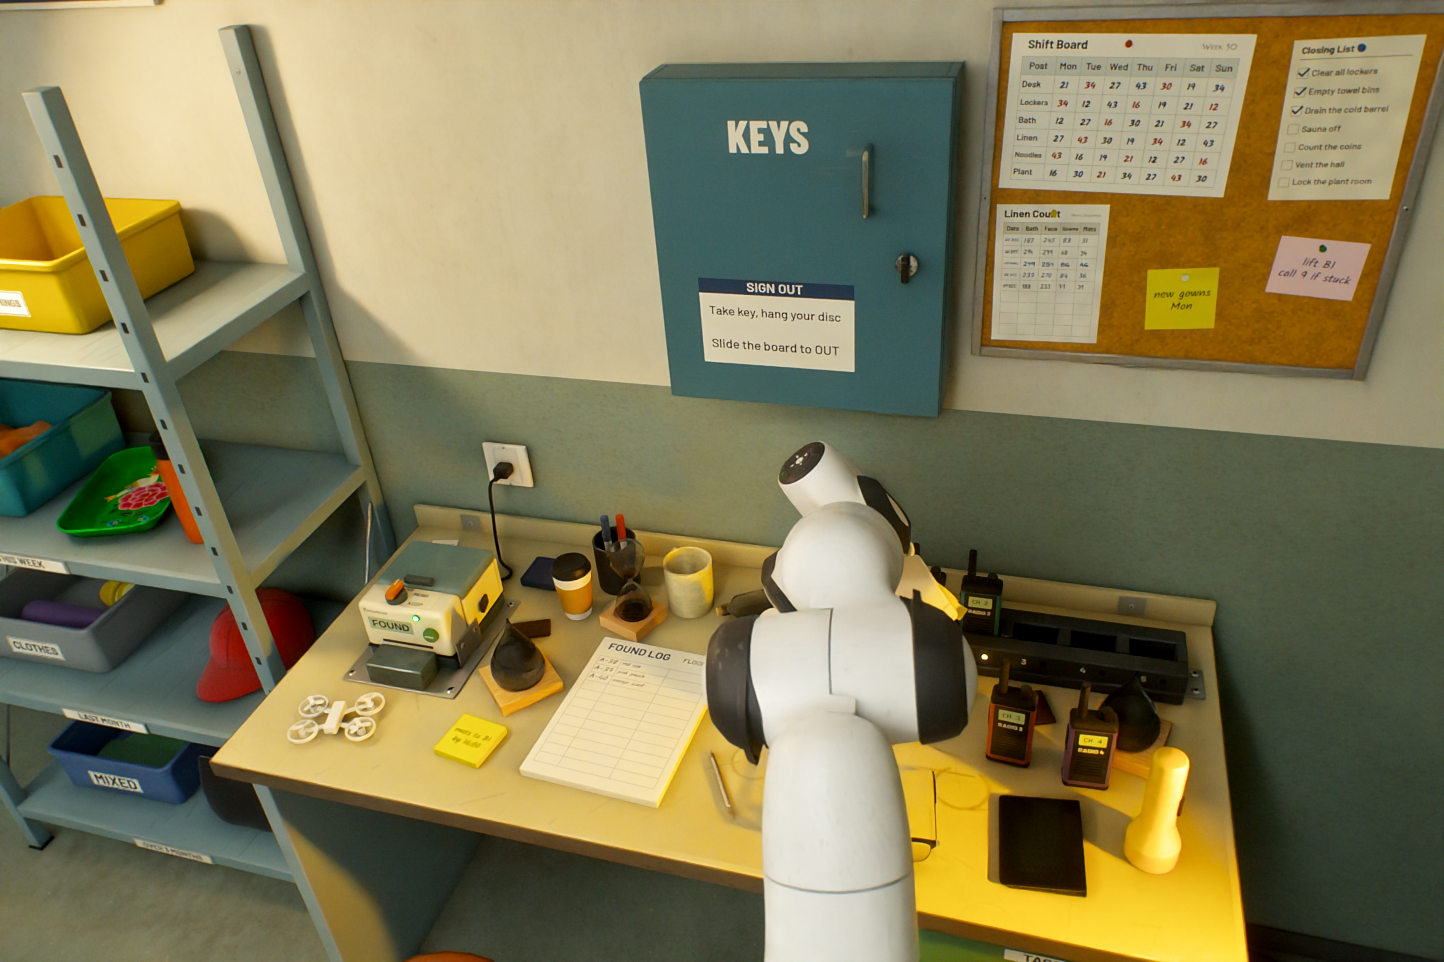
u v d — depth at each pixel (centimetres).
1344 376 141.5
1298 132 128.1
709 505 186.5
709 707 86.8
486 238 170.7
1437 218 130.0
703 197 145.1
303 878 179.7
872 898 75.0
